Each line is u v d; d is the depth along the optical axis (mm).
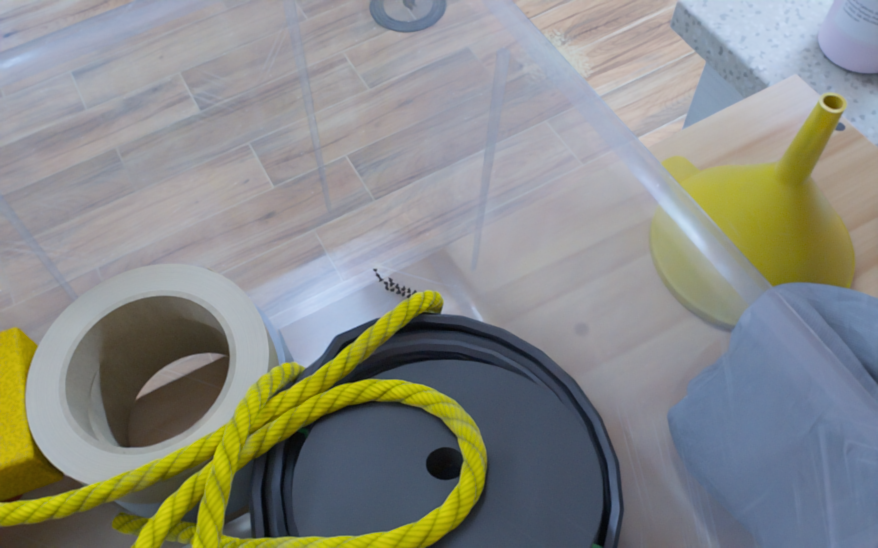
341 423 338
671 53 1923
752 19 704
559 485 309
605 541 328
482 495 302
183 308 389
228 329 368
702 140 506
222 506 290
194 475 316
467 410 335
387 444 323
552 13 2014
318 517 305
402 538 282
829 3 709
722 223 423
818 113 358
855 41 641
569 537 294
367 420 337
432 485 306
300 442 347
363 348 352
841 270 433
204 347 437
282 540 295
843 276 435
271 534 328
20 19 2109
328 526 302
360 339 353
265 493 336
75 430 346
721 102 739
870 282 448
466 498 291
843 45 652
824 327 374
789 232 407
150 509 368
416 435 325
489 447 318
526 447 320
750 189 412
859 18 626
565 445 324
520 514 298
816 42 686
